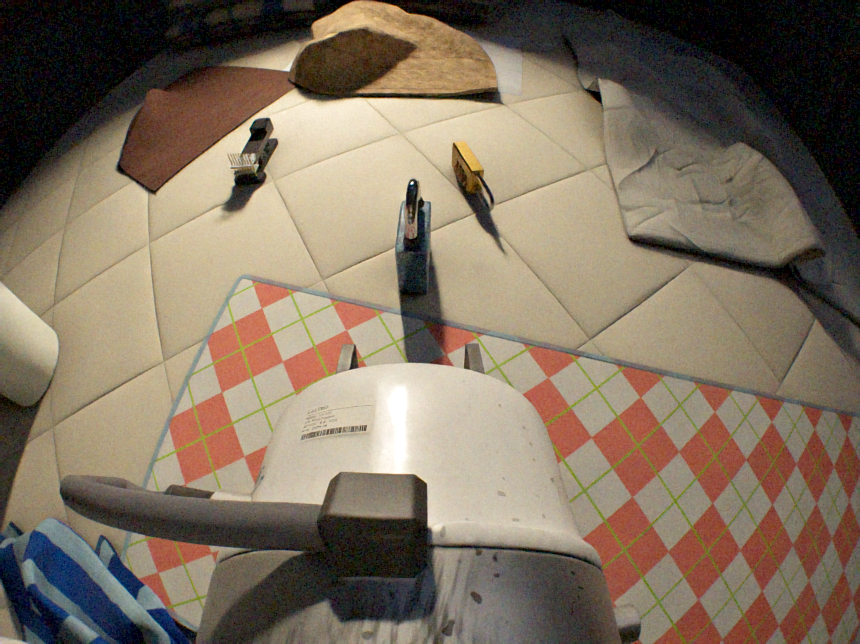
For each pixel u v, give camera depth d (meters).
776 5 1.063
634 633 0.051
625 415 0.190
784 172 0.304
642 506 0.164
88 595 0.114
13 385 0.160
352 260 0.247
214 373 0.201
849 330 0.220
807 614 0.103
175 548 0.148
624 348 0.215
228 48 0.491
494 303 0.231
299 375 0.202
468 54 0.392
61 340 0.213
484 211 0.270
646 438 0.182
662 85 0.397
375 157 0.303
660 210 0.273
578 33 0.504
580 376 0.202
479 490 0.063
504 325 0.223
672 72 0.454
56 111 1.138
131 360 0.208
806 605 0.108
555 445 0.183
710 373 0.205
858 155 0.766
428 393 0.083
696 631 0.121
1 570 0.094
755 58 1.462
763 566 0.133
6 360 0.150
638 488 0.169
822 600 0.104
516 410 0.087
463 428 0.076
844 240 0.278
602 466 0.176
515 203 0.276
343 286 0.237
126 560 0.139
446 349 0.211
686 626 0.124
